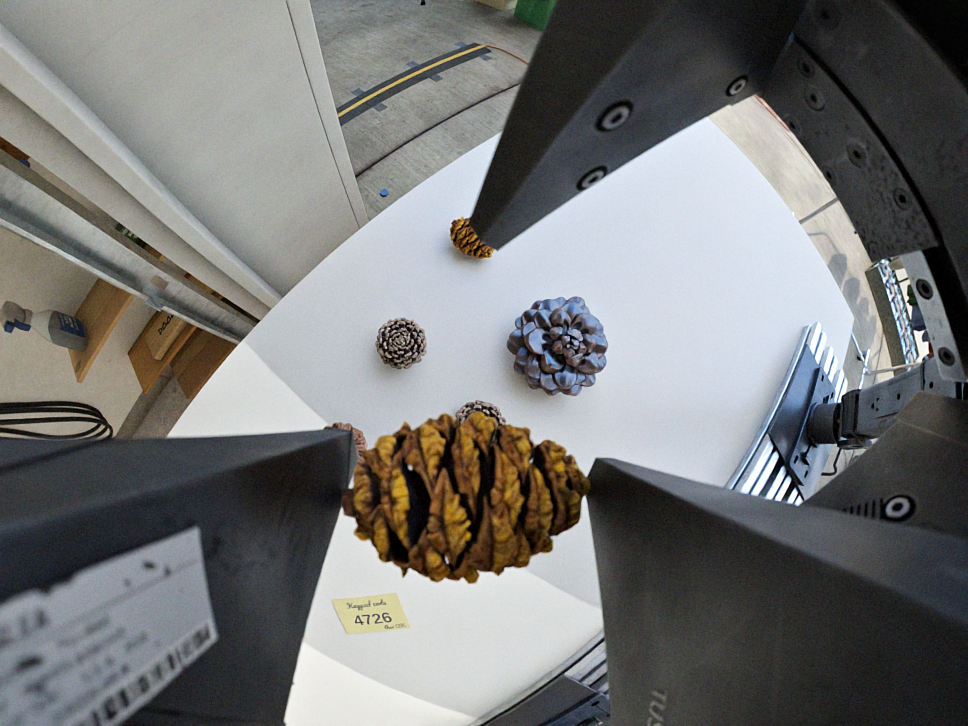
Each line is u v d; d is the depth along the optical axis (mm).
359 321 422
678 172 514
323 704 324
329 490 74
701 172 523
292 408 398
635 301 462
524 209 70
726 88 50
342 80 1397
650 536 56
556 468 82
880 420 235
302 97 298
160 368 796
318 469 68
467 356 428
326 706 324
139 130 164
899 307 1533
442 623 373
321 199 488
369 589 372
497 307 441
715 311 476
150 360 794
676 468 433
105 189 156
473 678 361
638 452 431
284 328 411
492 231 72
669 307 467
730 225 511
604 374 442
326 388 406
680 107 53
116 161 142
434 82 1434
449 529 68
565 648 380
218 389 389
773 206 542
